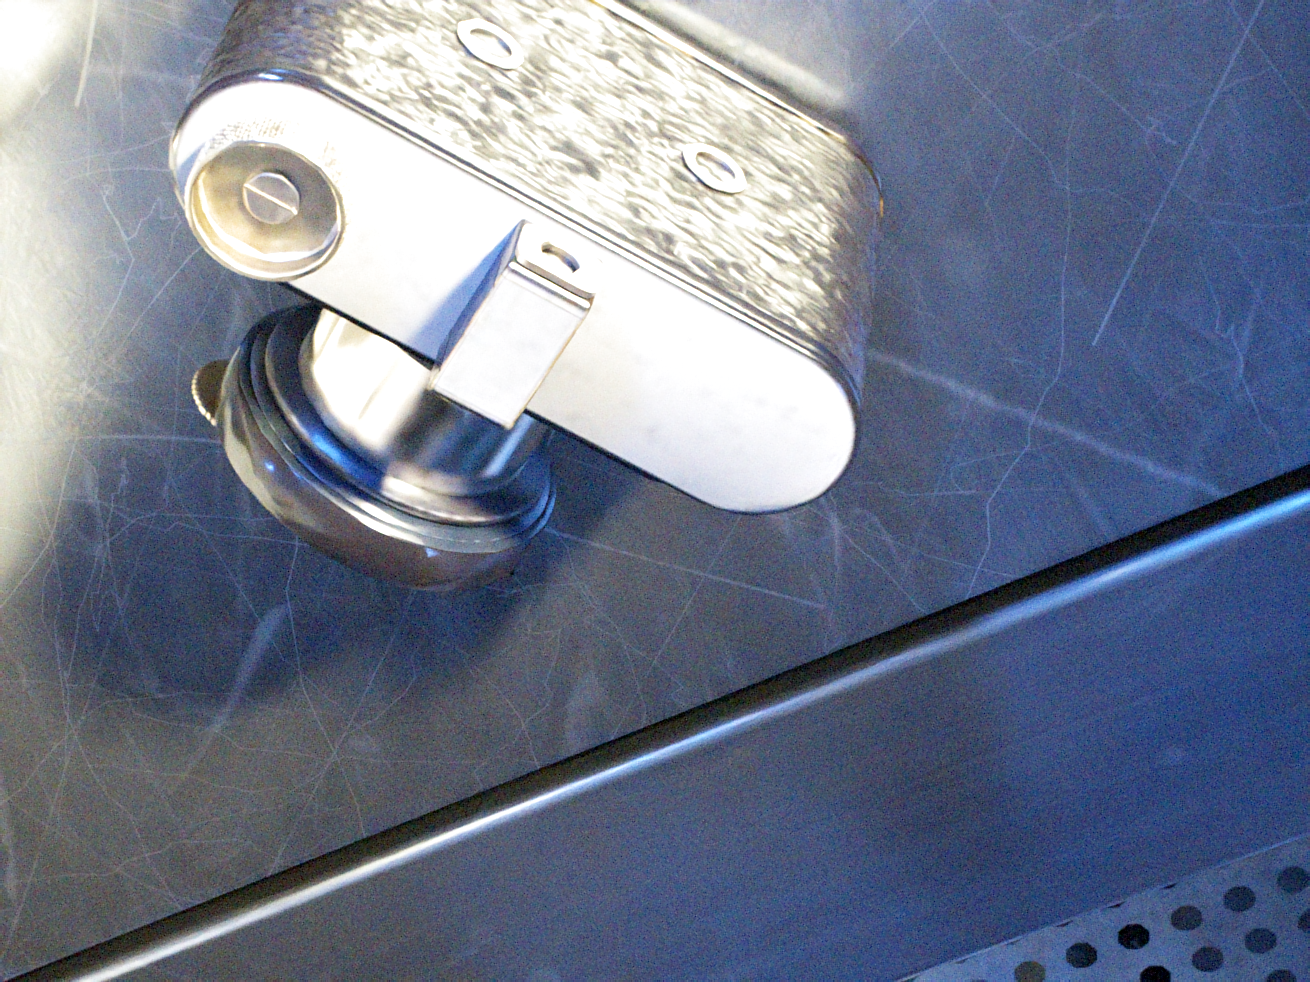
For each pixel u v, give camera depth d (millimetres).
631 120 380
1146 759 465
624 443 373
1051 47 405
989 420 434
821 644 456
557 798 476
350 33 360
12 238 429
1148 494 439
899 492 441
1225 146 411
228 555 454
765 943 488
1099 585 450
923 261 422
